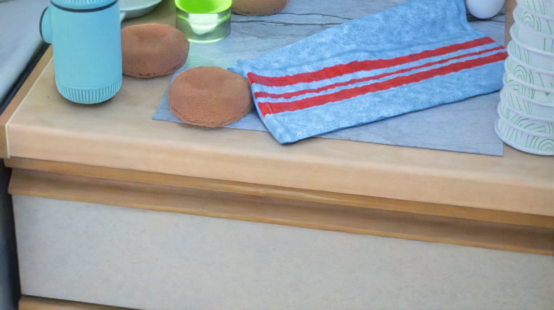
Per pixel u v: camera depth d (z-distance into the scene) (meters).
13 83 1.229
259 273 1.213
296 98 1.181
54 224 1.223
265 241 1.192
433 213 1.134
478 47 1.285
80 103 1.186
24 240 1.240
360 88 1.203
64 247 1.236
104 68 1.150
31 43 1.289
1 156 1.166
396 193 1.117
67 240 1.231
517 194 1.097
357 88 1.203
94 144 1.142
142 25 1.267
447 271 1.176
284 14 1.358
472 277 1.175
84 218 1.213
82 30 1.123
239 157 1.124
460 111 1.187
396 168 1.105
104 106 1.182
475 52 1.276
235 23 1.336
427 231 1.153
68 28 1.125
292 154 1.118
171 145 1.130
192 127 1.153
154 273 1.234
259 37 1.309
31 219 1.225
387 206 1.138
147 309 1.260
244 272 1.216
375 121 1.167
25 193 1.201
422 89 1.206
